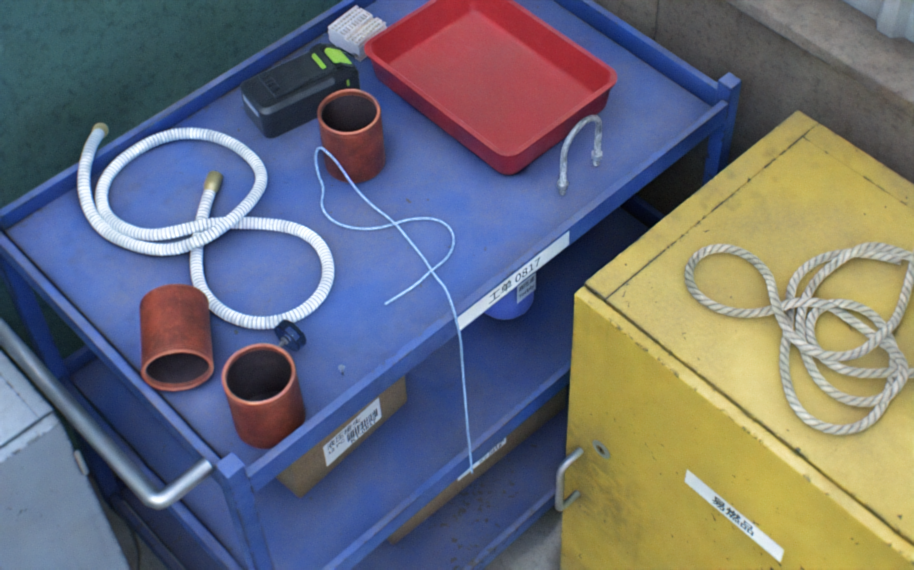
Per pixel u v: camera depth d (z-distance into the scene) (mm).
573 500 2160
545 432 2526
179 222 1907
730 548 1887
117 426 2111
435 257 1869
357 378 1746
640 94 2067
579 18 2384
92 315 1807
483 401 2141
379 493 2040
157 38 2185
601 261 2316
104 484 2378
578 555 2316
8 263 1917
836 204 1907
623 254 1851
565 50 2064
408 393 2150
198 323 1713
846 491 1630
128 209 1922
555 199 1935
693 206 1904
